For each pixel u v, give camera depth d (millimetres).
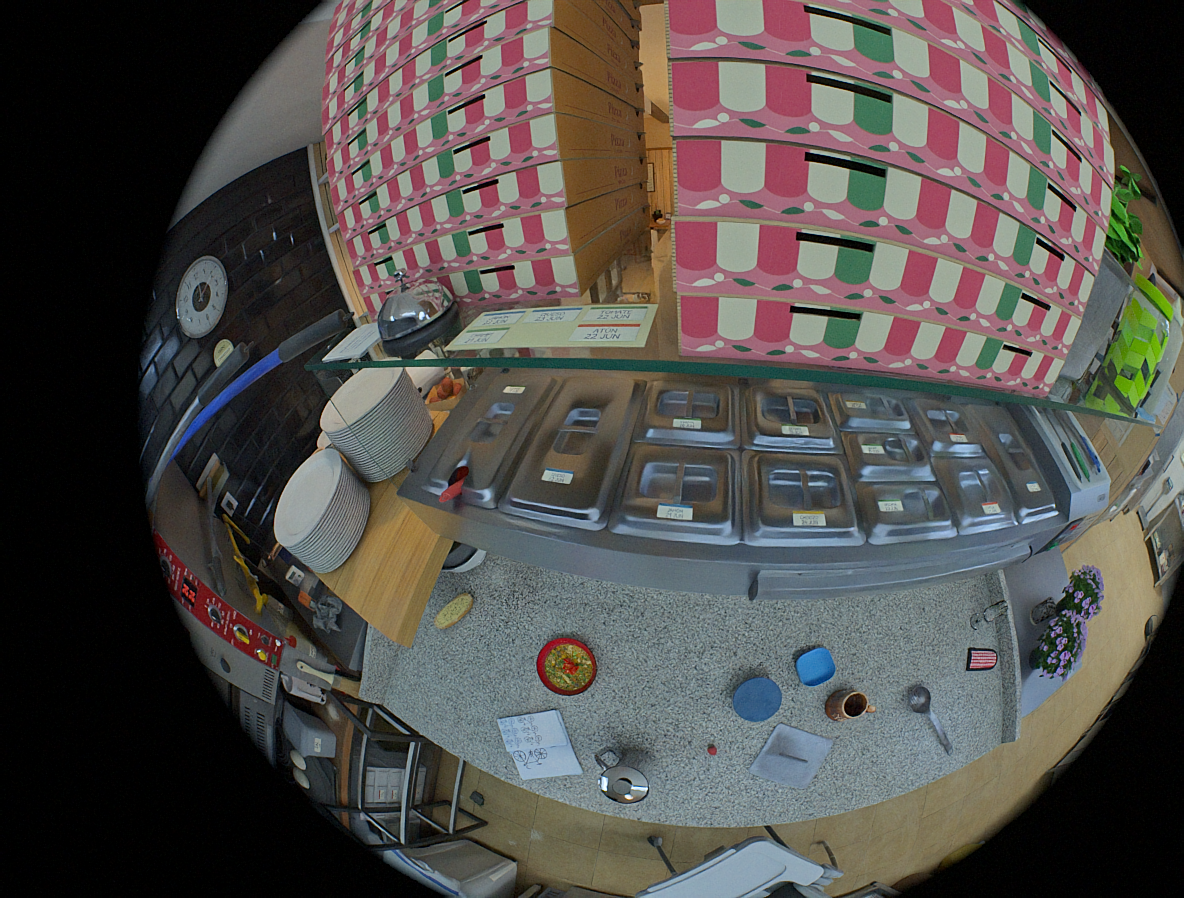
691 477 472
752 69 86
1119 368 136
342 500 472
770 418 559
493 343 217
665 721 564
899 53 57
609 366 196
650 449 489
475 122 162
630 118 324
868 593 364
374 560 486
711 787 411
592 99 210
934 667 536
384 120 139
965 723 344
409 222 223
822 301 156
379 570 471
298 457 895
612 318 230
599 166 261
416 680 543
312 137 448
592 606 809
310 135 418
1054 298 107
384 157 168
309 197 666
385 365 223
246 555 427
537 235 233
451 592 795
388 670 520
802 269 147
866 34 56
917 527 356
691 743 514
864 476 444
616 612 797
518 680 622
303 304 856
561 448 519
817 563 358
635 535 400
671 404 596
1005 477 390
